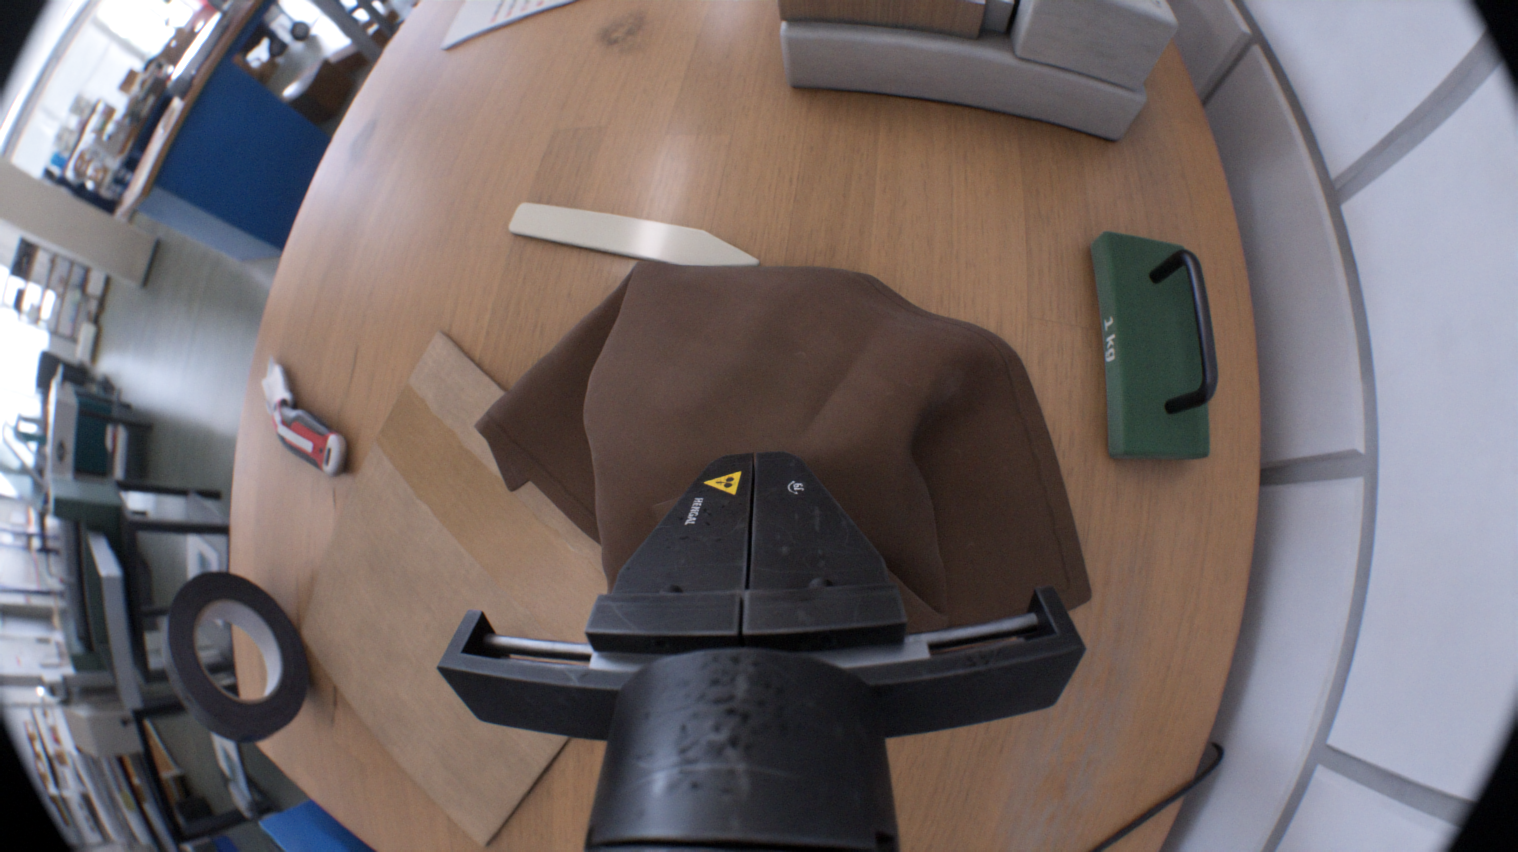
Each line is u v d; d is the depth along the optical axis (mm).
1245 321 216
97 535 521
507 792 222
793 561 126
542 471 247
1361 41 73
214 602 200
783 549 131
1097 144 247
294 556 276
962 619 216
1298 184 176
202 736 1225
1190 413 198
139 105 1438
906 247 251
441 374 271
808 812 57
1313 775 93
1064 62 199
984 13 205
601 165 286
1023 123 255
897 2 202
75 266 2377
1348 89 103
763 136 274
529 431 246
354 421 283
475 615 111
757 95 280
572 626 236
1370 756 60
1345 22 79
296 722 254
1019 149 253
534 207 281
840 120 270
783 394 200
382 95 351
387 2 1847
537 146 298
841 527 137
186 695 137
